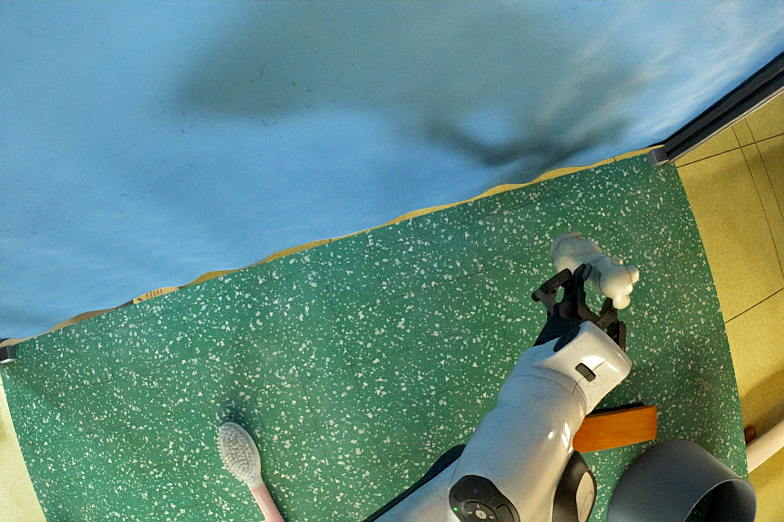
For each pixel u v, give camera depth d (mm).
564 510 402
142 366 756
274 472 740
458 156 579
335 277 784
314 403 757
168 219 454
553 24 317
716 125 640
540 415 415
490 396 765
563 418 425
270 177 466
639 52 392
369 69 309
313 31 250
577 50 361
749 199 1657
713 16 341
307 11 230
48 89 206
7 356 721
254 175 450
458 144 538
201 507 727
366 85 330
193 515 724
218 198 471
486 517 383
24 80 188
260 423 750
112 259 514
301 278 782
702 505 741
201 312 771
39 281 493
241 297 776
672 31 355
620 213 810
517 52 354
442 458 519
